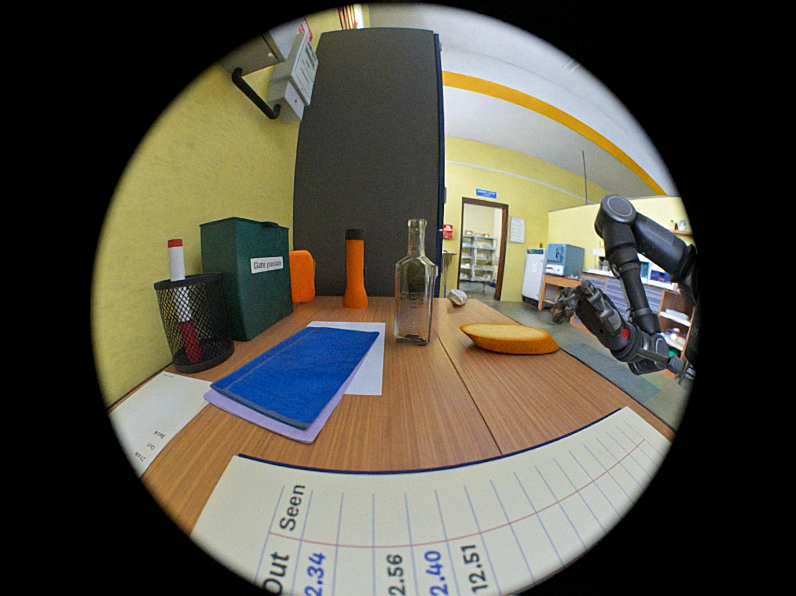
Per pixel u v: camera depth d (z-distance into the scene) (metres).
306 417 0.118
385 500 0.067
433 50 0.347
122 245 0.087
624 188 2.800
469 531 0.050
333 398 0.143
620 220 0.235
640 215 0.206
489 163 3.368
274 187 0.392
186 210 0.173
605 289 1.952
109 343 0.076
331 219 0.519
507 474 0.074
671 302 1.085
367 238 0.538
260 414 0.116
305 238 0.530
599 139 1.426
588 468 0.062
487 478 0.074
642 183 2.125
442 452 0.102
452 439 0.111
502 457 0.091
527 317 2.973
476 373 0.186
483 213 7.098
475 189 3.534
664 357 0.124
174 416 0.088
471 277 7.634
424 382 0.173
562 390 0.146
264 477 0.067
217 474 0.065
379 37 0.322
